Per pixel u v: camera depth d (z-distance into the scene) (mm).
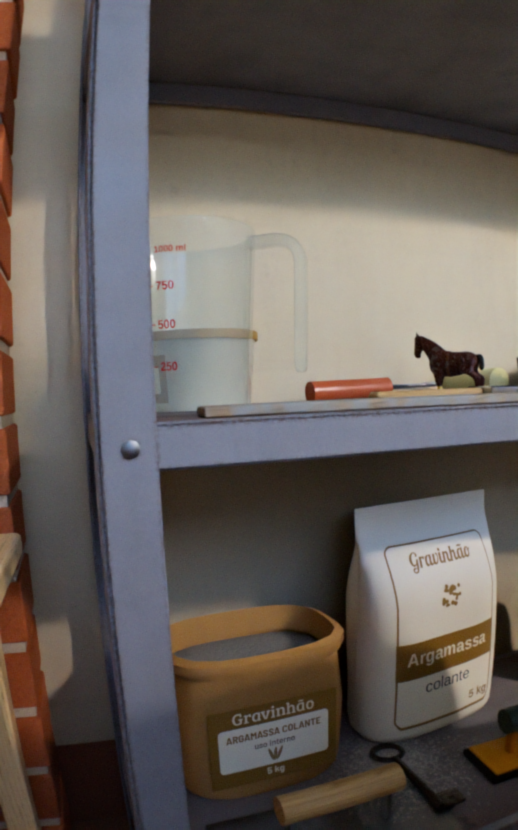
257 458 385
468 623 677
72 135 650
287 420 389
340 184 756
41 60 630
